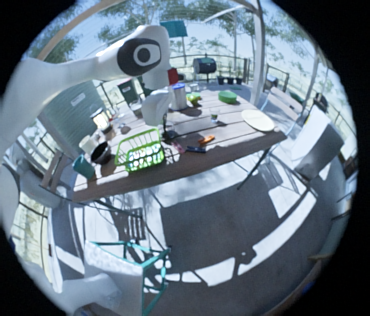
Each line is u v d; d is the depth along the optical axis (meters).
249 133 0.373
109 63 0.115
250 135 0.364
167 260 0.656
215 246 0.665
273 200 0.729
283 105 0.496
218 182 1.012
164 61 0.182
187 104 0.599
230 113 0.476
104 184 0.354
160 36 0.120
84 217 0.984
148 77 0.210
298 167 0.719
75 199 0.332
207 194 0.965
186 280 0.511
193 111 0.533
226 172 1.056
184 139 0.411
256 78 0.629
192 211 0.898
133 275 0.230
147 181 0.330
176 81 0.243
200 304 0.305
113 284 0.183
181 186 1.069
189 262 0.620
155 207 0.982
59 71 0.058
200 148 0.356
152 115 0.258
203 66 2.103
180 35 0.779
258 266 0.407
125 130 0.554
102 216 0.981
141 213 0.963
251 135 0.363
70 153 0.798
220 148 0.353
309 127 0.481
